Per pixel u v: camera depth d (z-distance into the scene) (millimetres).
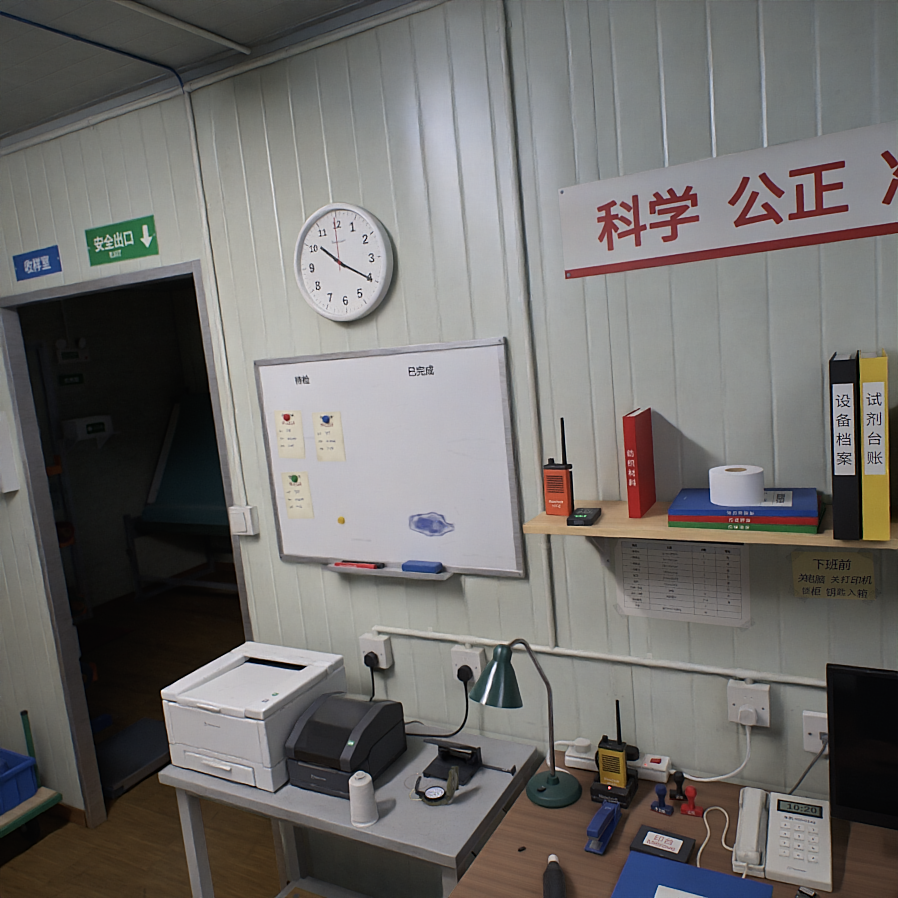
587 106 1635
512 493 1865
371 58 1864
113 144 2338
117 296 5931
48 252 2569
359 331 2020
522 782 1934
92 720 3890
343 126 1935
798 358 1522
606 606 1816
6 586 3052
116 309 5922
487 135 1755
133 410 6045
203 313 2275
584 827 1617
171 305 6387
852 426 1267
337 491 2134
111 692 4327
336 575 2205
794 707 1644
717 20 1488
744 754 1715
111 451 5864
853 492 1283
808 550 1576
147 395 6164
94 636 5264
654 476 1695
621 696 1837
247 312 2195
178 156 2222
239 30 1919
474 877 1500
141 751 3482
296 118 1999
